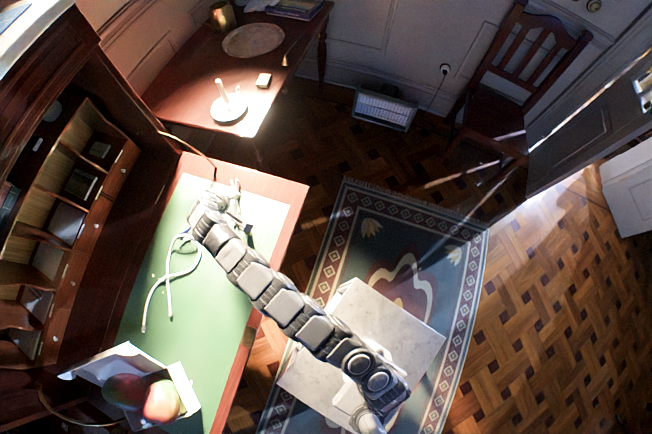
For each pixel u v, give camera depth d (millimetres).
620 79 830
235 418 1186
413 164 1660
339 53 1618
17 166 480
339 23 1383
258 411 1203
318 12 1122
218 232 402
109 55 757
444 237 1496
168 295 679
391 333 774
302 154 1685
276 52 1012
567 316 1303
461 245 1478
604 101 949
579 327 1270
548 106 1279
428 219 1533
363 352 361
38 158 484
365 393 378
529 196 1539
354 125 1757
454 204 1570
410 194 1593
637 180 1247
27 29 224
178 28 1036
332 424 1173
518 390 1178
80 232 659
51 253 626
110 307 670
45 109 335
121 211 772
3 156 271
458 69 1377
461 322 1334
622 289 1327
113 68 451
